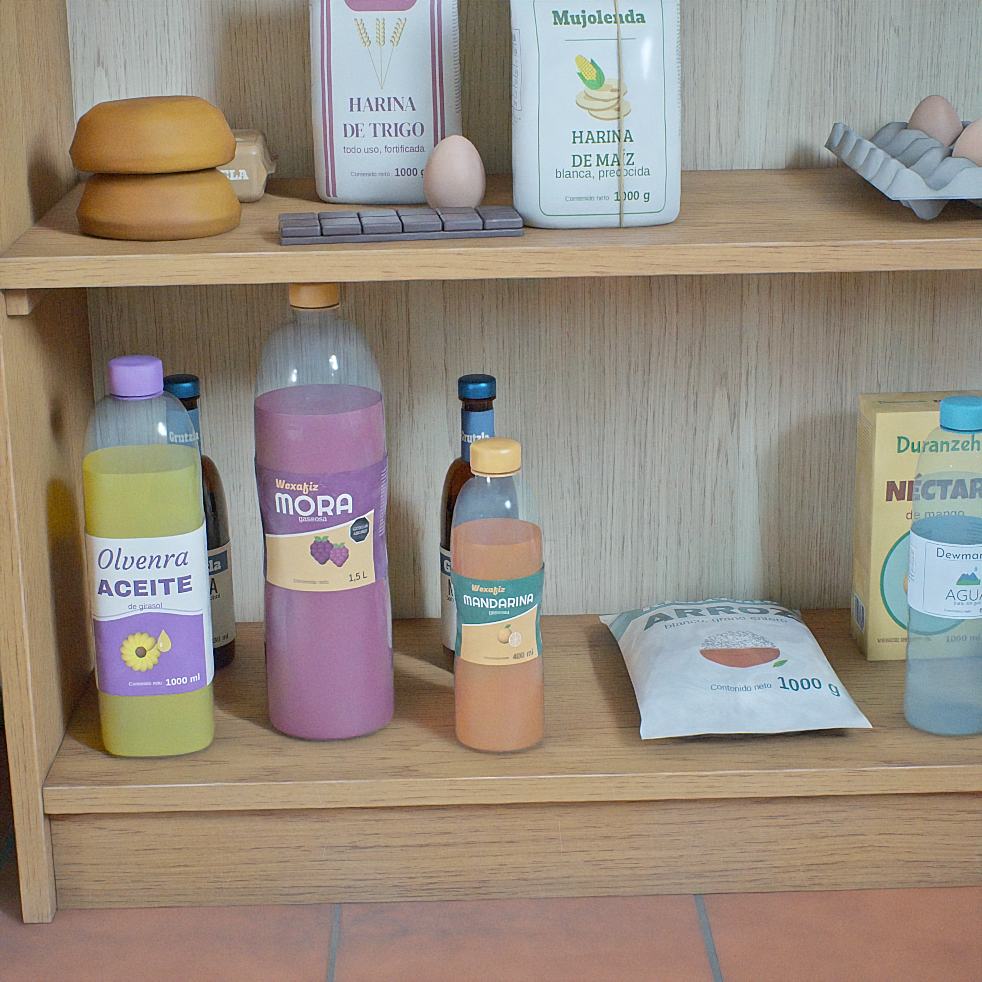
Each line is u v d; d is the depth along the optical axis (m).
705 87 1.609
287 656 1.473
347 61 1.459
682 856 1.466
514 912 1.454
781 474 1.699
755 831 1.462
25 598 1.385
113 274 1.323
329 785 1.427
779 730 1.460
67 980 1.375
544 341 1.663
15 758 1.412
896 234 1.346
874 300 1.660
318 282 1.420
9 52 1.370
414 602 1.724
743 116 1.616
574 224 1.378
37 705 1.416
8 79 1.366
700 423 1.685
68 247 1.349
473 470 1.429
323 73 1.465
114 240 1.370
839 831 1.464
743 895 1.473
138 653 1.437
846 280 1.655
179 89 1.600
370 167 1.478
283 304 1.650
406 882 1.467
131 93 1.600
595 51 1.354
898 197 1.353
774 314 1.661
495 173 1.624
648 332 1.663
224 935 1.430
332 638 1.461
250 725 1.519
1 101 1.343
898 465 1.574
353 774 1.436
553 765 1.445
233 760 1.461
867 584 1.609
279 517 1.446
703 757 1.454
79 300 1.611
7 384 1.344
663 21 1.362
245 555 1.709
